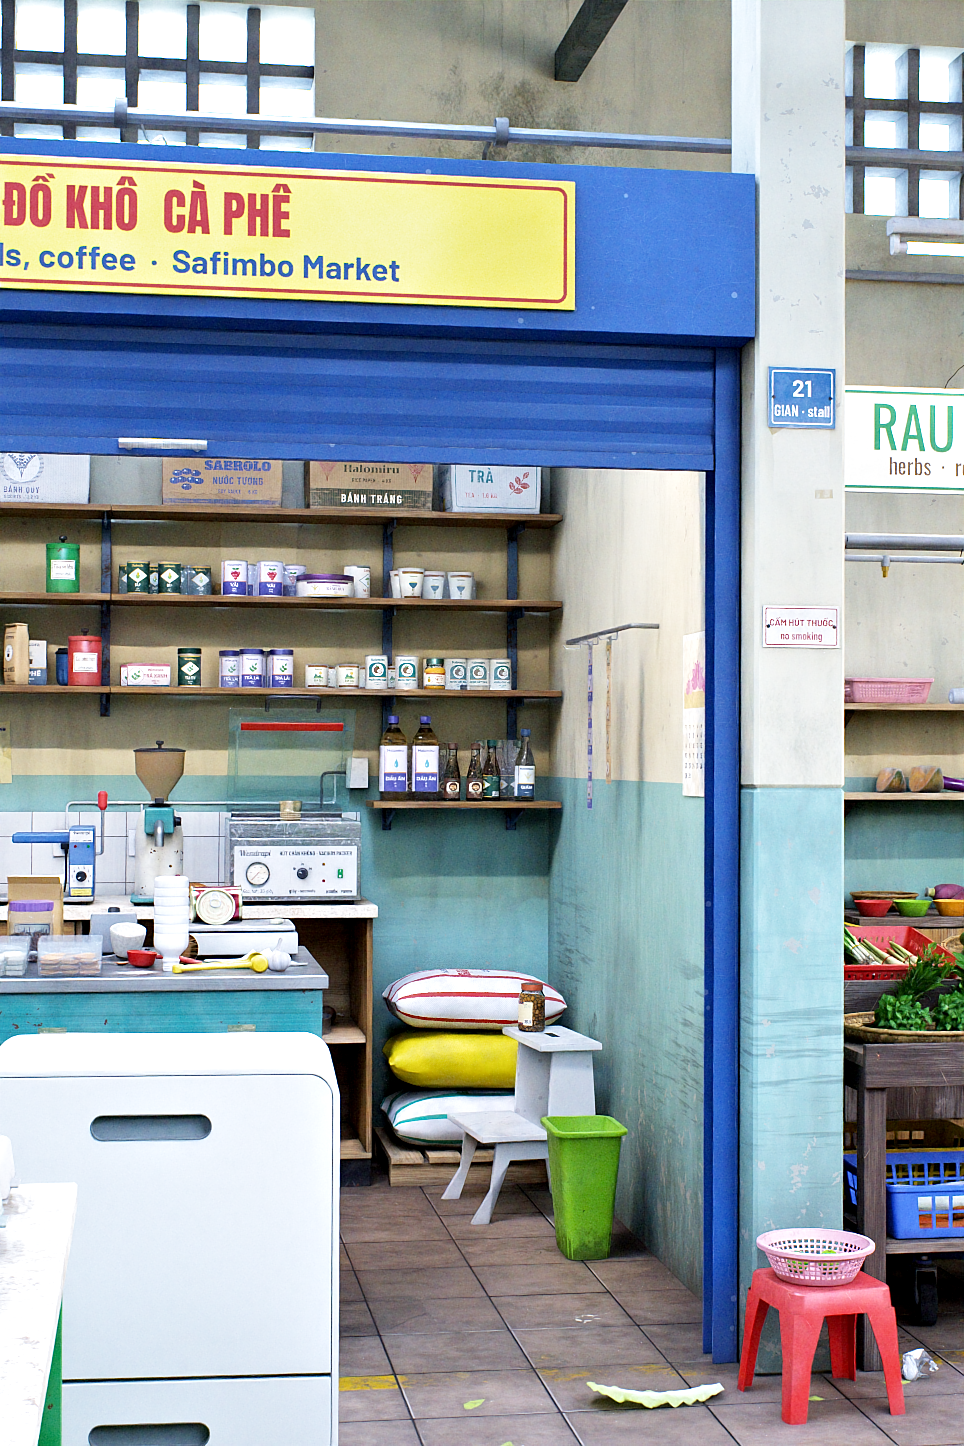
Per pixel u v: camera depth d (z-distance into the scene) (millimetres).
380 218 4269
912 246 5163
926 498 7180
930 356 7189
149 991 4425
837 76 4452
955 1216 4622
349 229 4258
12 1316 1814
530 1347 4602
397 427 4416
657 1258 5421
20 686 6422
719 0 7087
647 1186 5541
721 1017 4493
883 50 7256
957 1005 4623
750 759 4438
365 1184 6324
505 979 6499
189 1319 2871
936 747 7174
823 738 4428
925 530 7178
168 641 6766
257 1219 2883
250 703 6806
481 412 4439
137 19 6816
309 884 6288
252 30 6875
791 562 4422
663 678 5404
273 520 6728
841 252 4448
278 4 6850
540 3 6988
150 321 4273
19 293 4166
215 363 4351
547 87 6989
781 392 4417
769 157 4426
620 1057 5869
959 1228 4503
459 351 4438
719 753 4500
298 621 6834
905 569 7165
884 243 7168
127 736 6742
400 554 6890
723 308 4395
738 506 4514
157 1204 2869
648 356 4502
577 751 6491
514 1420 4095
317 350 4391
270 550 6822
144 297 4205
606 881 6065
